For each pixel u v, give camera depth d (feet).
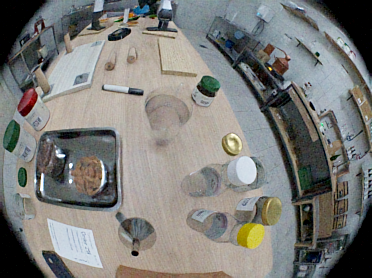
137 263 0.526
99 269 0.383
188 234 0.734
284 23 3.732
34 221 0.275
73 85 0.849
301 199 4.263
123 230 0.568
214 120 1.225
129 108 1.009
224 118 1.281
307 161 5.152
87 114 0.863
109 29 1.628
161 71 1.310
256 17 5.473
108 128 0.802
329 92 3.022
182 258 0.631
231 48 8.770
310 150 4.937
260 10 4.236
